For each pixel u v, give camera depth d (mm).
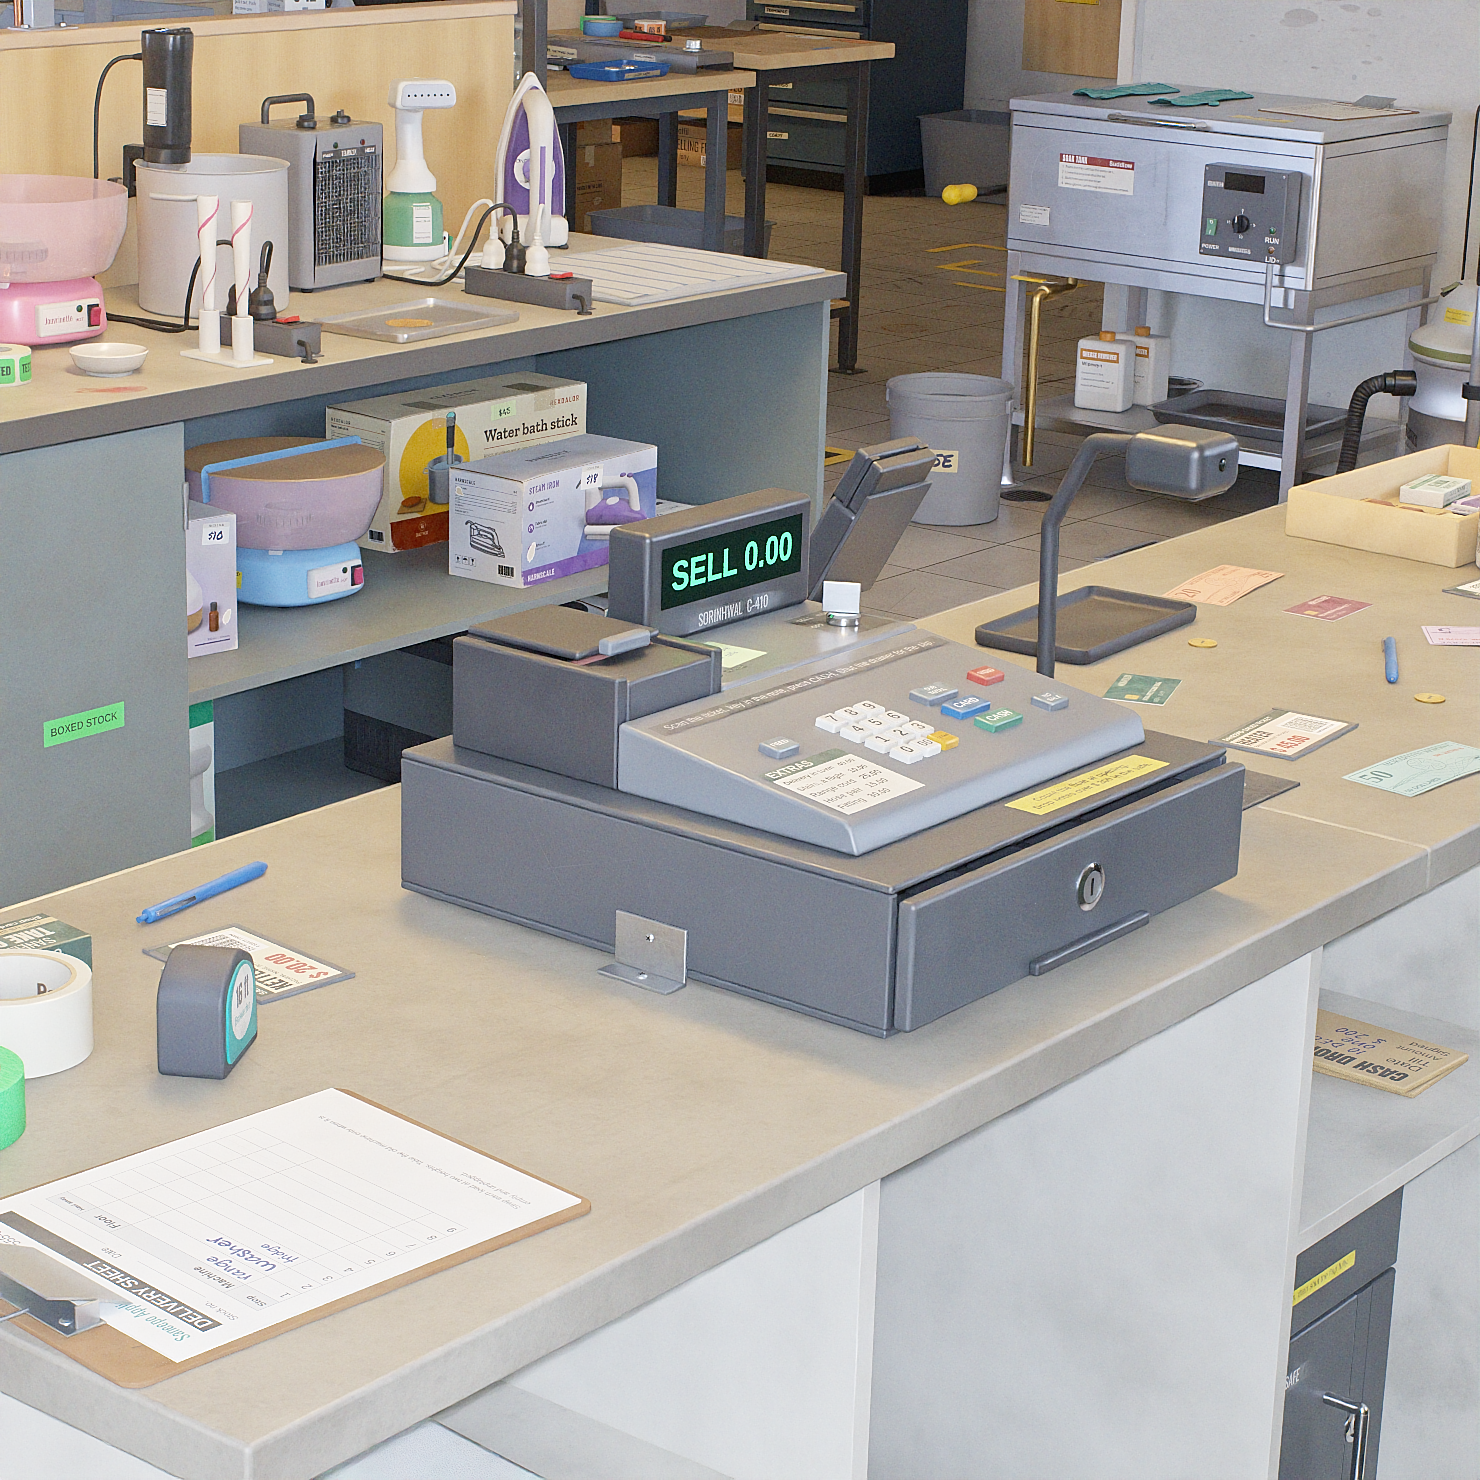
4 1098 1914
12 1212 1830
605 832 2215
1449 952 2991
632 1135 1966
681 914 2189
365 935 2274
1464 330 7286
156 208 4637
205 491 4694
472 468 4941
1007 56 13089
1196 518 7693
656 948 2205
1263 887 2424
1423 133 7605
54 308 4385
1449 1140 2764
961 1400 2768
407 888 2345
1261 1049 2511
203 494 4692
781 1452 2134
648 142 13867
